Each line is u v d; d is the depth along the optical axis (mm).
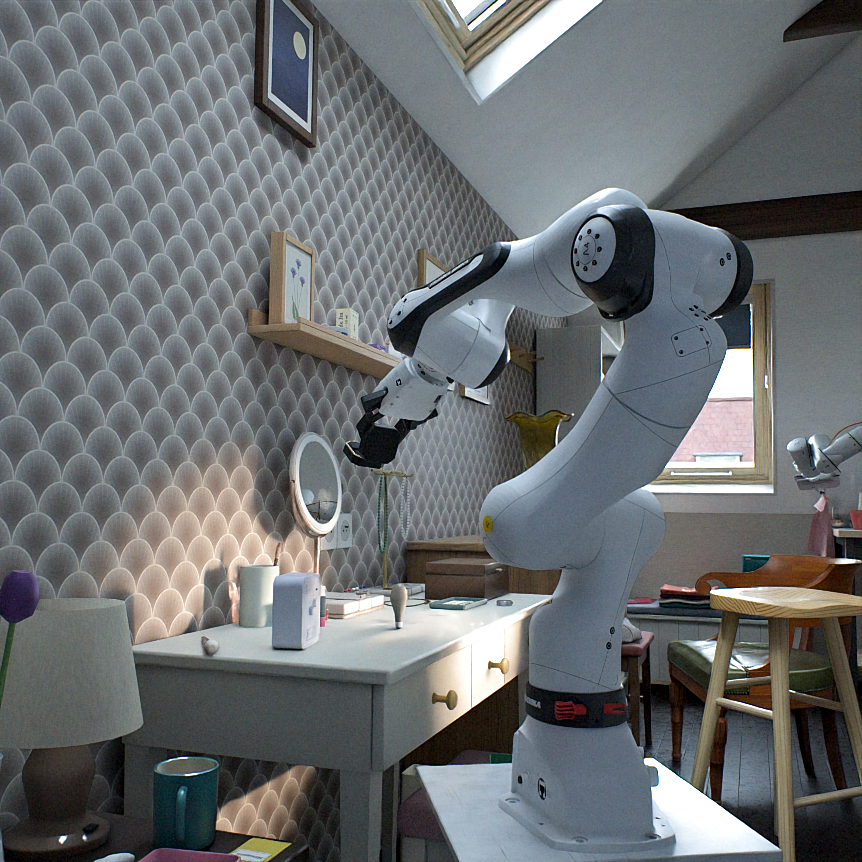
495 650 1774
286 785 1893
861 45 4026
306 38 2004
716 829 982
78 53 1342
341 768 1251
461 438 3077
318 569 1877
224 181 1711
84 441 1339
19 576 812
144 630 1463
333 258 2154
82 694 1061
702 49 3321
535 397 4144
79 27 1345
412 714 1341
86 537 1339
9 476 1203
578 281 953
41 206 1266
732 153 4350
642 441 958
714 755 2895
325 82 2131
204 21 1658
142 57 1485
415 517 2644
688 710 4301
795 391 4654
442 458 2885
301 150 2009
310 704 1275
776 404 4708
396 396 1441
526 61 2760
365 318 2327
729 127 4122
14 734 1035
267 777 1820
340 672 1242
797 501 4856
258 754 1298
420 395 1453
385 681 1218
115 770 1390
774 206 4340
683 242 927
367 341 2336
